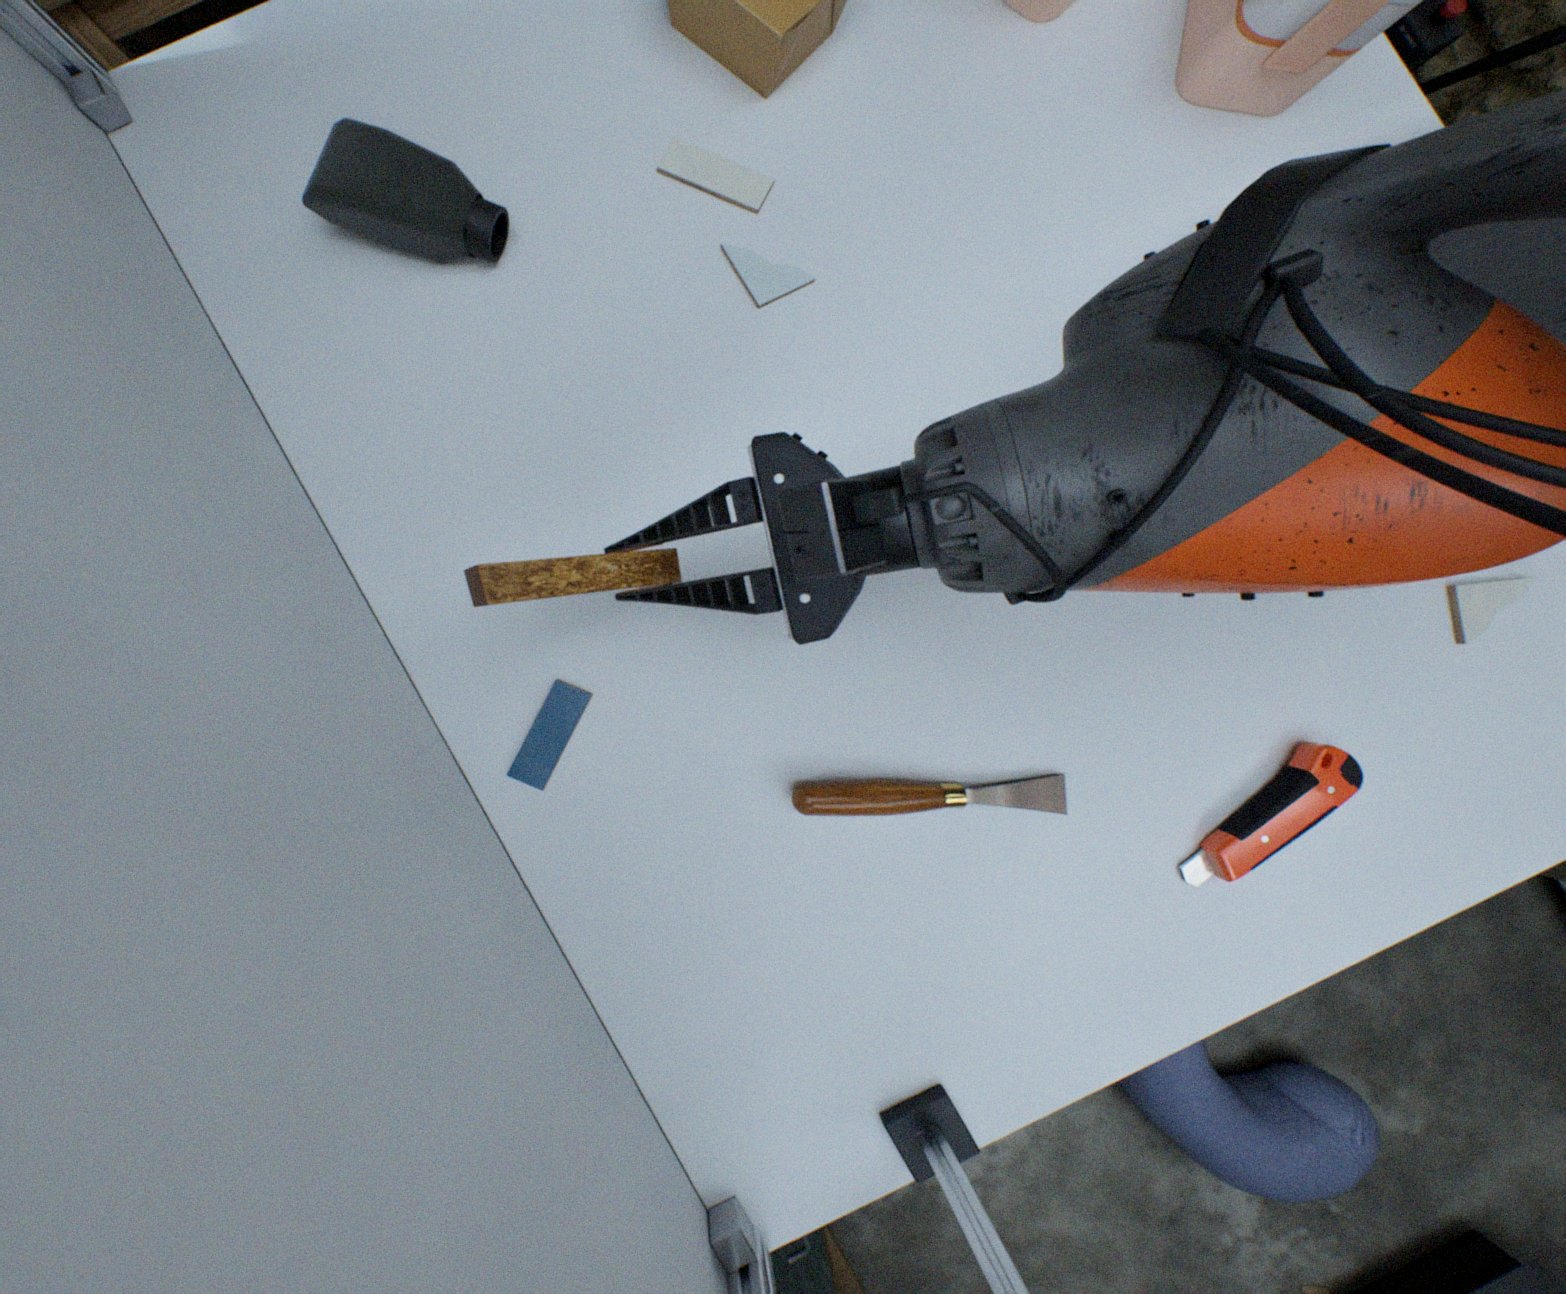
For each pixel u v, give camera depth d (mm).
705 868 485
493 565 314
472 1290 245
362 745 379
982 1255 375
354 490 497
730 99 511
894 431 500
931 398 501
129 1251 158
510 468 498
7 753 194
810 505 222
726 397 501
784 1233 474
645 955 482
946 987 482
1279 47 453
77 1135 161
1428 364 171
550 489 497
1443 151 155
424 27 513
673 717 490
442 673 491
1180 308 198
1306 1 424
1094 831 487
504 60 512
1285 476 188
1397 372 172
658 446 499
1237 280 186
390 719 428
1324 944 484
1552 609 495
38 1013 167
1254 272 182
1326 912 485
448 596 494
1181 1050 1133
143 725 244
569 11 514
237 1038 213
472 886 410
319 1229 204
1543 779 489
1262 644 493
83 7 723
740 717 490
